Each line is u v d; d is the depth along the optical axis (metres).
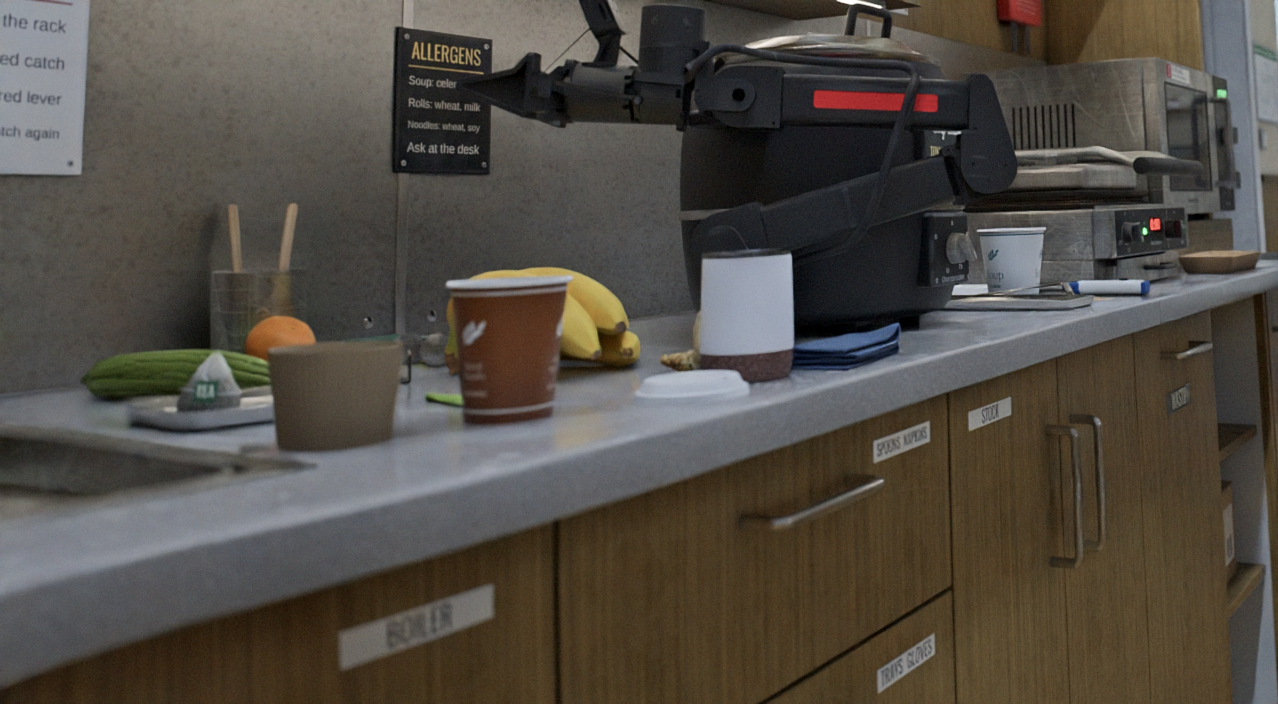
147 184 1.086
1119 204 2.046
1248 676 2.289
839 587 0.996
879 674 1.037
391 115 1.331
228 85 1.167
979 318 1.443
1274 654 2.273
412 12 1.364
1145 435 1.680
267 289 1.084
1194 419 1.885
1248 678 2.288
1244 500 2.324
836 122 1.198
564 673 0.730
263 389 0.917
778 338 0.972
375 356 0.739
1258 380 2.335
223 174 1.155
